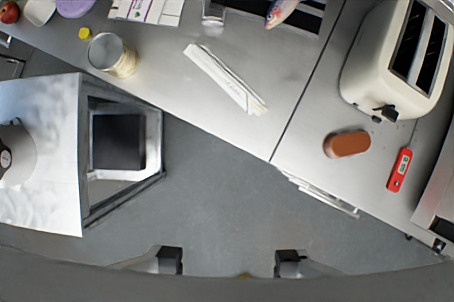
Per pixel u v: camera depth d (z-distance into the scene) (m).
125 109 1.425
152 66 0.660
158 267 0.126
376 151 0.653
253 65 0.651
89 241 1.642
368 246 1.575
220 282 0.087
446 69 0.448
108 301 0.071
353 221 1.568
